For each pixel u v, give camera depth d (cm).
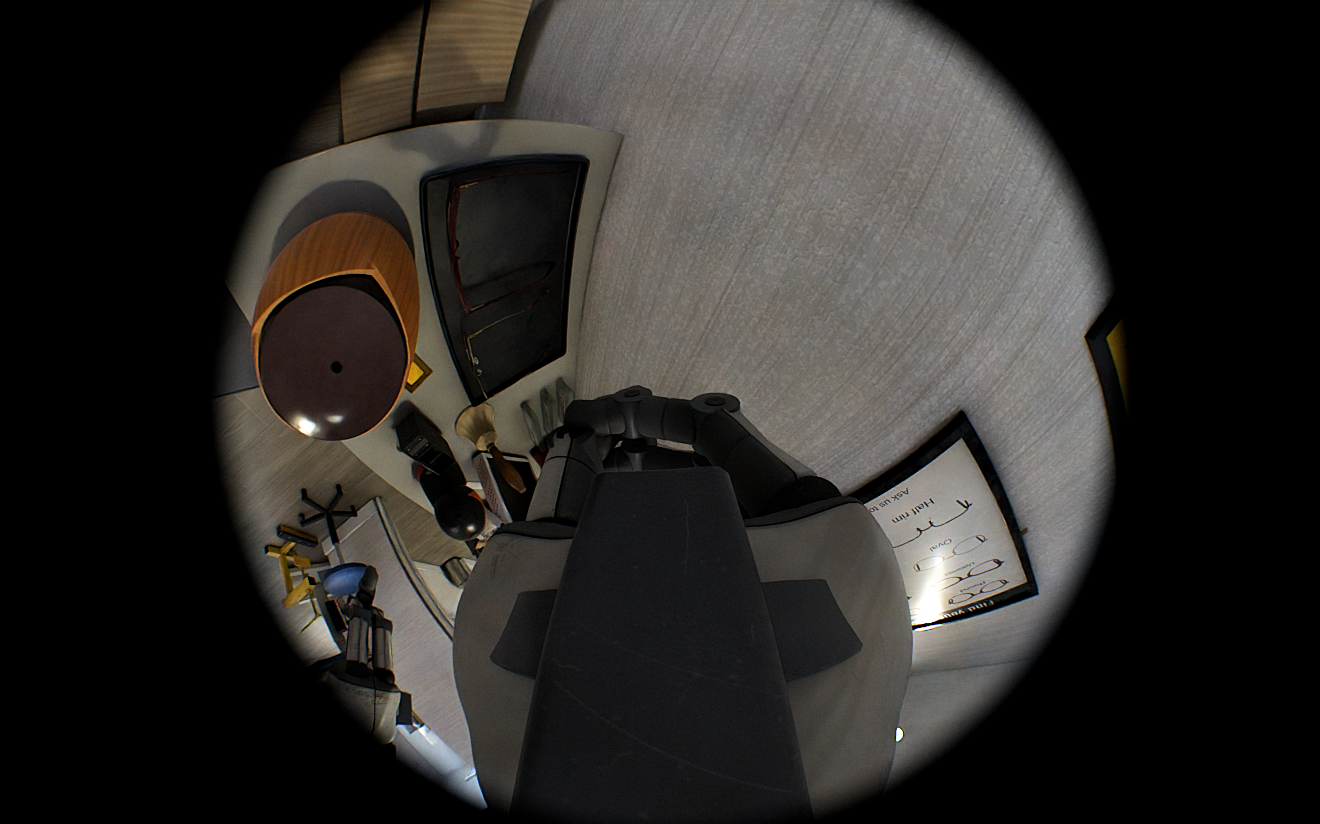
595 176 25.8
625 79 16.9
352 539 50.3
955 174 6.2
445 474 30.7
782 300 24.5
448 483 30.1
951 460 16.5
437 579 149.4
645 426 9.7
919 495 20.7
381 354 9.5
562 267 33.4
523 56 16.2
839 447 27.5
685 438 9.2
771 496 5.1
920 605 23.1
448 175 11.6
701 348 33.8
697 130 18.7
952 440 15.5
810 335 24.4
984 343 11.1
